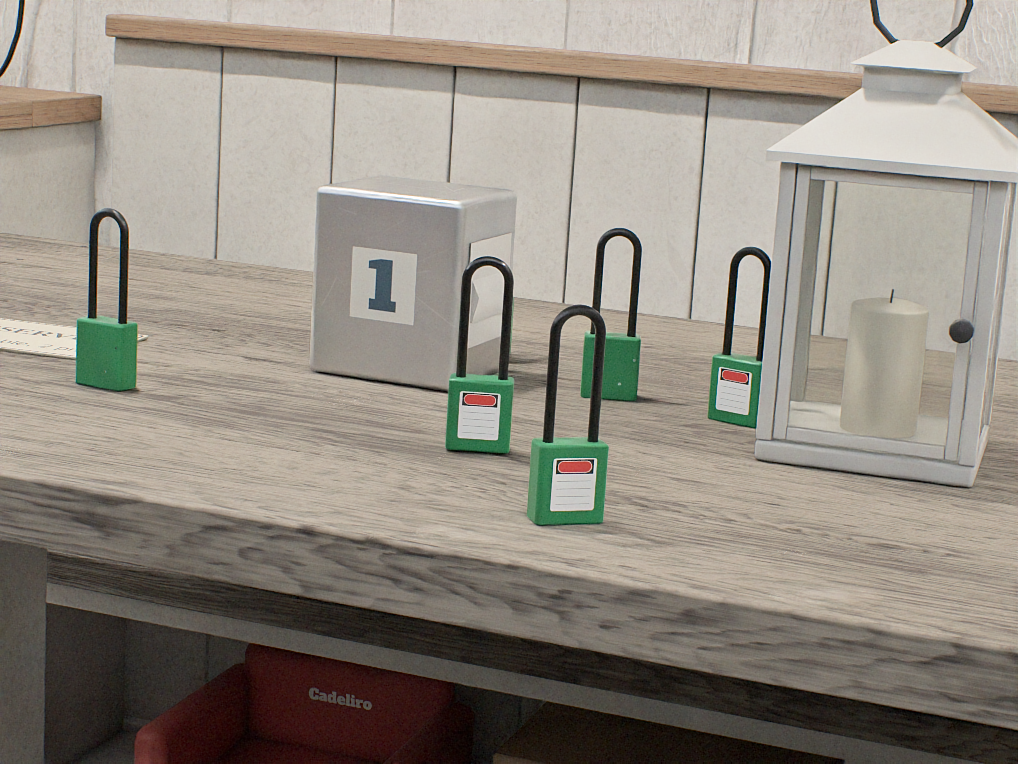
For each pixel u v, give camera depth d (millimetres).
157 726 2134
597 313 1103
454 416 1256
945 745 1683
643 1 2137
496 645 1816
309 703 2285
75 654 2378
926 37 2039
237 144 2282
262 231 2290
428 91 2188
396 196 1415
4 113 2191
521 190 2170
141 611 1993
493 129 2169
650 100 2101
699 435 1348
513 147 2164
